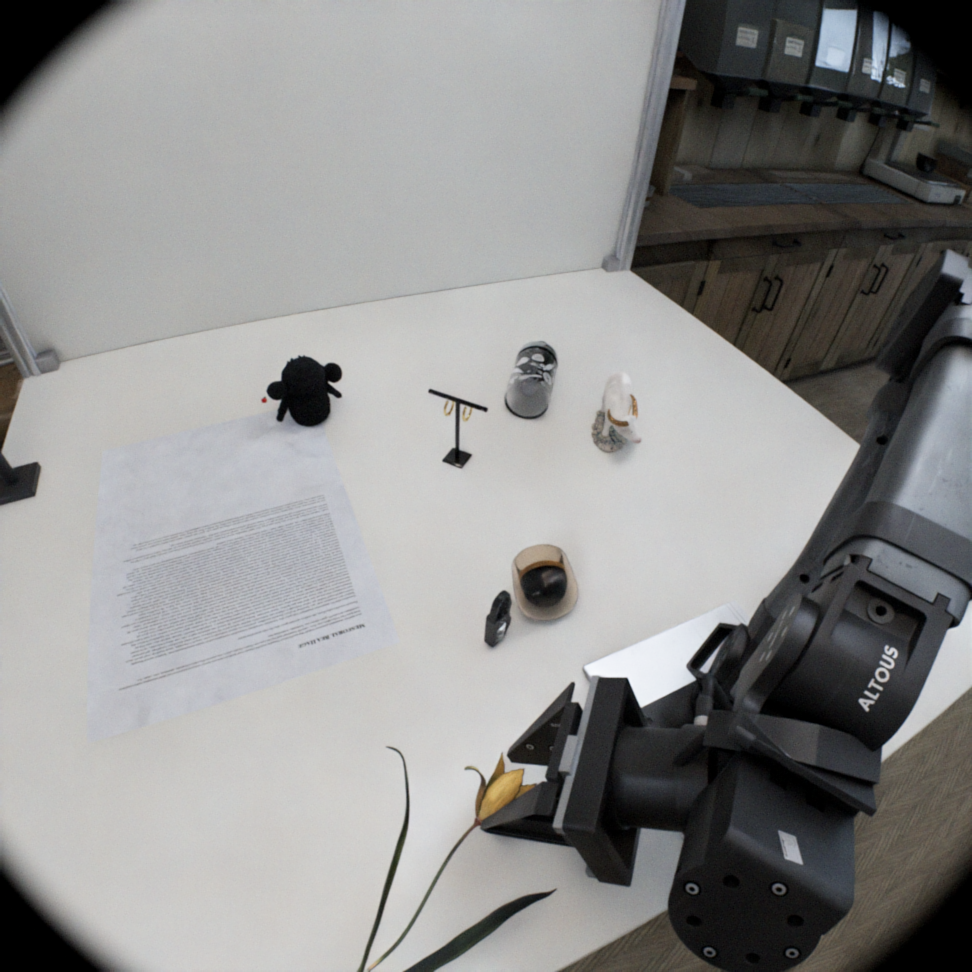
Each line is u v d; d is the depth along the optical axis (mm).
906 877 1065
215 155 745
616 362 905
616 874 279
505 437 753
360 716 473
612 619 556
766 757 230
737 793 206
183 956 331
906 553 225
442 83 802
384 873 387
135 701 465
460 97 828
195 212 787
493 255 1055
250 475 676
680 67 1710
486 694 494
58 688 466
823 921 170
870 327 2380
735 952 188
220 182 773
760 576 604
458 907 373
